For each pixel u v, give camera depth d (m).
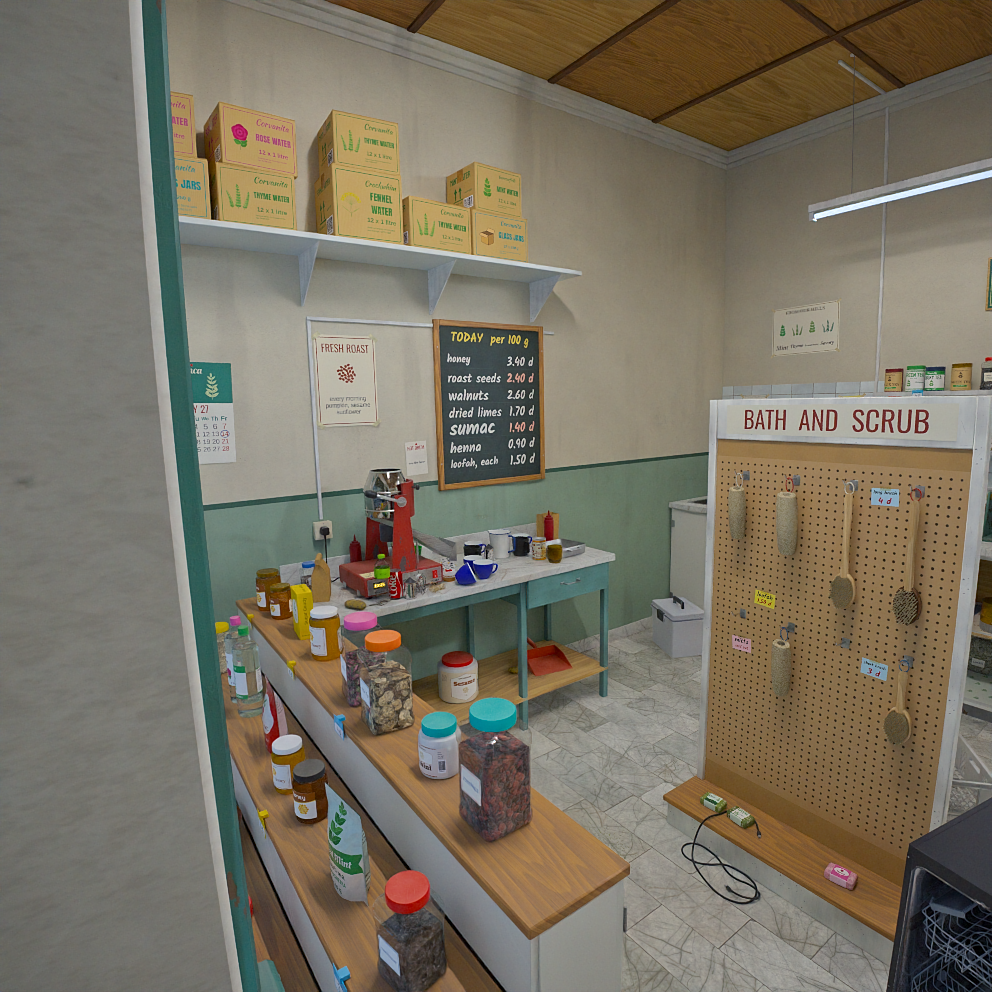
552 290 3.439
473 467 3.239
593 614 3.929
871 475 1.722
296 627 2.013
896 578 1.693
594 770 2.622
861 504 1.753
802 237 3.864
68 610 0.178
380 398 2.898
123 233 0.176
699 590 4.142
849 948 1.685
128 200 0.175
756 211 4.102
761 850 1.943
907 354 3.439
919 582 1.644
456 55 2.887
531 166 3.260
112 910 0.193
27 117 0.159
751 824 2.057
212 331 2.433
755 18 2.665
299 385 2.666
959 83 3.046
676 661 3.713
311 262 2.469
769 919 1.806
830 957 1.661
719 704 2.246
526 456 3.442
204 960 0.213
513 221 2.904
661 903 1.890
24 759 0.175
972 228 3.101
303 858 1.232
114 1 0.166
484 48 2.893
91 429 0.177
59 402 0.171
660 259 3.939
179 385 0.327
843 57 2.974
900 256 3.407
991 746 2.651
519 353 3.335
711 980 1.613
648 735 2.889
